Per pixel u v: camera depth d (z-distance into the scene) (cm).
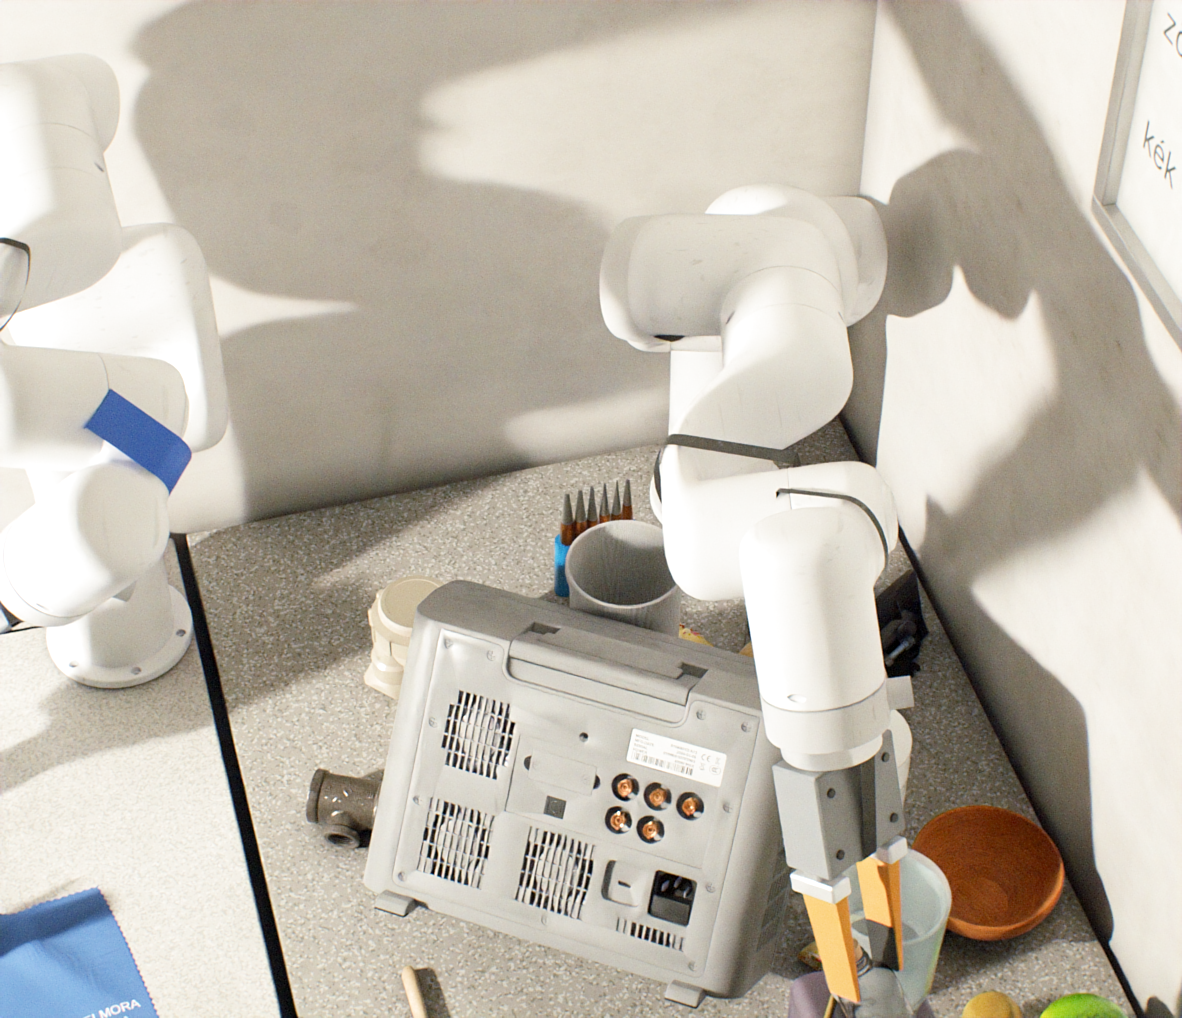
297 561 234.9
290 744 220.1
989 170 199.8
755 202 195.5
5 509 230.5
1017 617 212.8
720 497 158.9
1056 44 182.6
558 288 230.0
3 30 196.8
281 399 230.3
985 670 223.1
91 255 169.1
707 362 222.5
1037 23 185.2
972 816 209.2
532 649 194.8
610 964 196.0
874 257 206.8
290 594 232.1
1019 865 208.8
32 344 201.1
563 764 195.3
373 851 201.4
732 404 167.9
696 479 162.0
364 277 223.1
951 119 205.7
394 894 200.1
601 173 222.2
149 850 212.3
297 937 206.4
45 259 166.4
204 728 221.3
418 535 237.2
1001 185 197.9
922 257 218.7
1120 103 168.6
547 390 238.3
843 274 188.7
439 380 233.8
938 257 214.8
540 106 215.5
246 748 219.8
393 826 200.0
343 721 221.9
